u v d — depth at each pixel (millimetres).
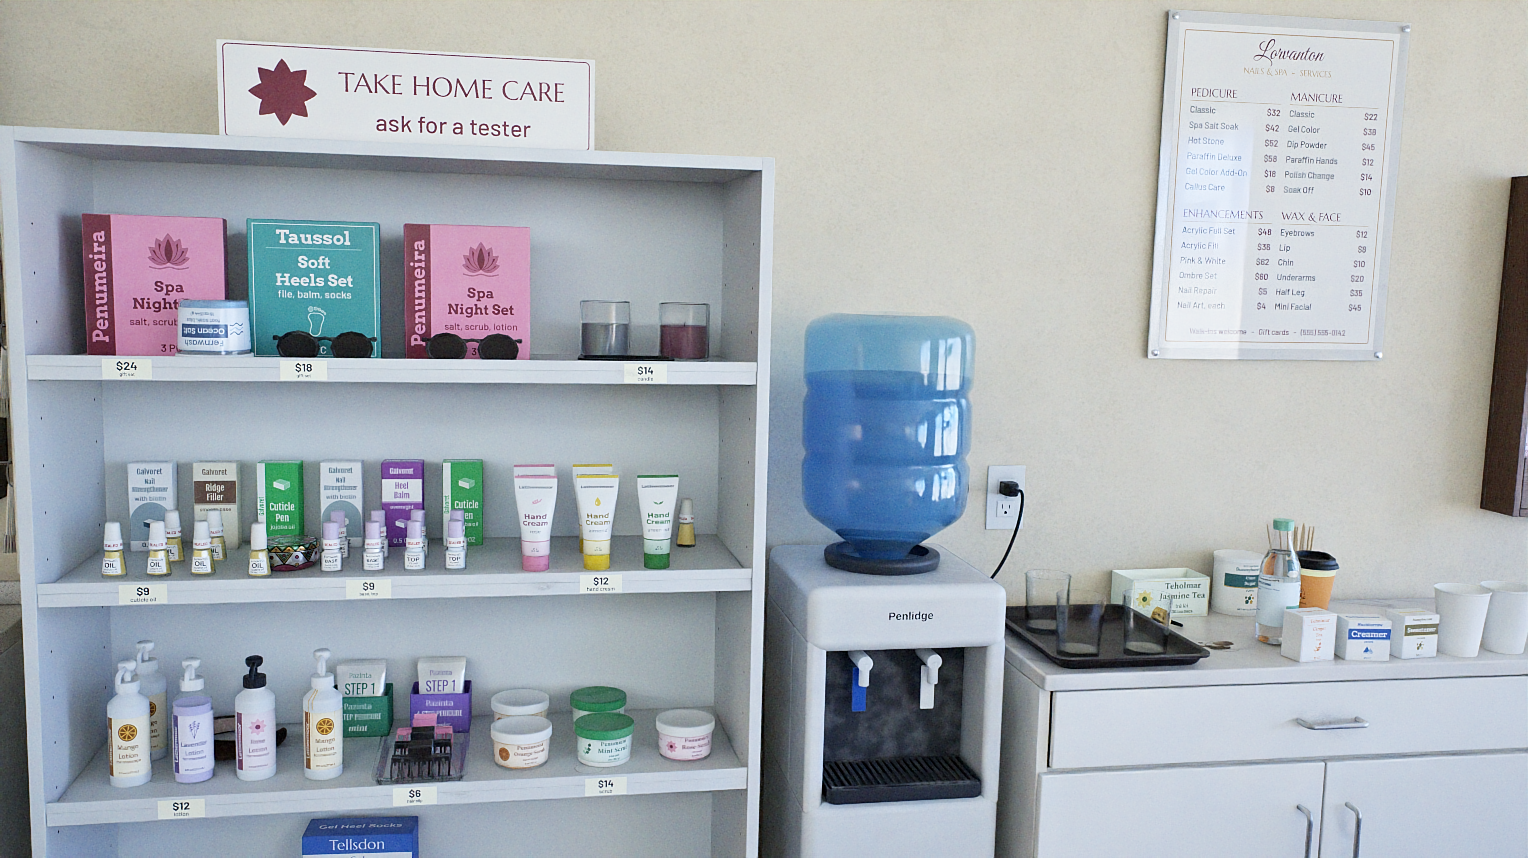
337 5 2089
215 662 2167
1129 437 2430
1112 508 2442
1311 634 2124
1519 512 2502
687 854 2358
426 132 1868
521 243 2000
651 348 2231
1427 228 2486
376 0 2099
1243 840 2122
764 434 1945
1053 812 2054
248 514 2146
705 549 2164
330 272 1950
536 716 2083
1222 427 2462
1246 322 2429
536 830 2302
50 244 1849
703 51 2201
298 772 1993
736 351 2102
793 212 2263
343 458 2162
